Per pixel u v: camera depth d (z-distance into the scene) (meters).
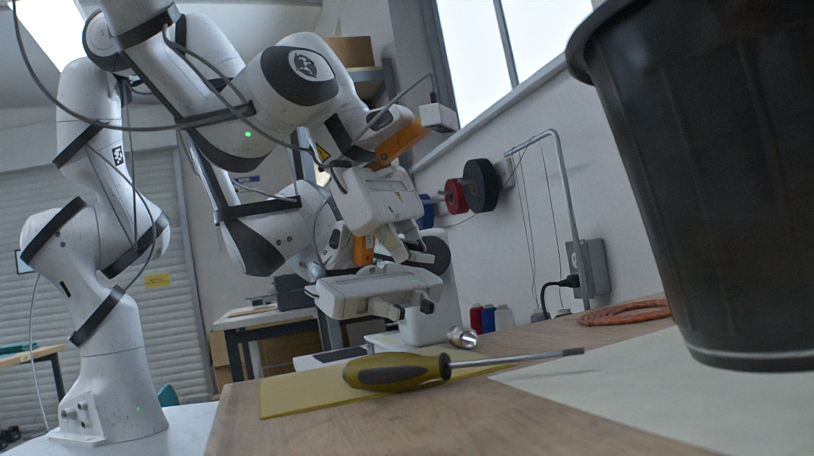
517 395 0.429
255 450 0.384
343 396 0.519
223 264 5.170
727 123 0.317
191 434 0.805
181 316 4.963
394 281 0.824
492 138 1.472
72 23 2.726
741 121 0.310
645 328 0.601
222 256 5.175
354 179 0.623
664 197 0.380
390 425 0.405
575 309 1.200
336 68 0.700
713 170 0.333
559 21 1.334
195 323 4.994
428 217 1.889
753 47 0.295
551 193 1.231
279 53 0.609
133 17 0.554
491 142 1.481
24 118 4.761
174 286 4.982
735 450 0.234
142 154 5.042
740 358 0.348
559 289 1.254
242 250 0.805
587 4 1.214
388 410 0.451
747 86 0.303
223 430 0.454
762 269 0.319
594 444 0.291
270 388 0.620
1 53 3.573
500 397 0.433
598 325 0.686
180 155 5.159
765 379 0.324
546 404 0.389
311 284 0.799
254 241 0.803
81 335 0.806
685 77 0.332
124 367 0.824
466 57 1.971
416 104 2.152
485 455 0.309
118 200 0.844
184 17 0.793
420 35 2.188
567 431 0.322
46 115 4.827
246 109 0.606
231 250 0.819
